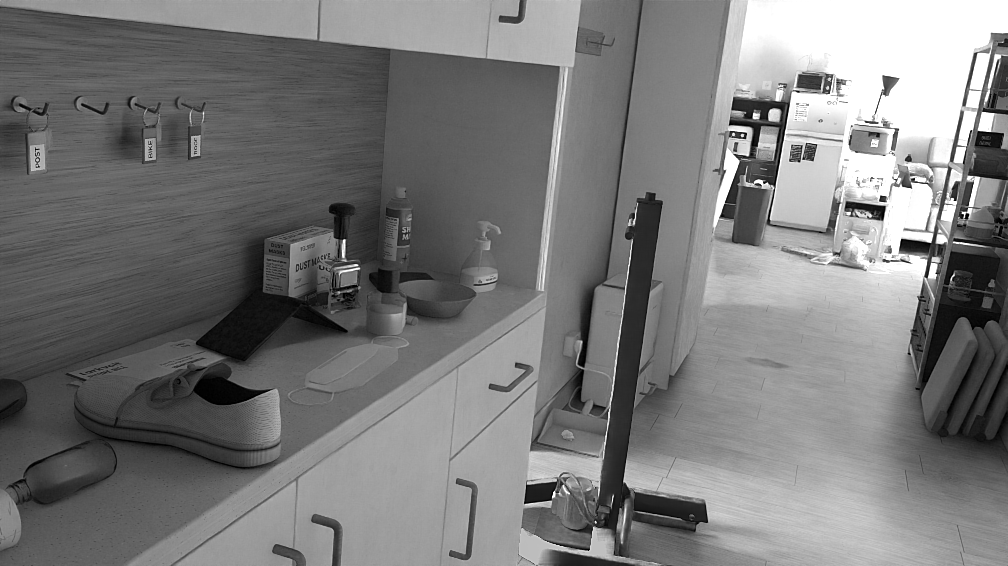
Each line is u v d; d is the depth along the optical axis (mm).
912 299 6215
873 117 8032
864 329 5280
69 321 1101
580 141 3175
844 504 2997
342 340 1312
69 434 932
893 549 2733
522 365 1610
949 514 3007
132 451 909
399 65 1736
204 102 1198
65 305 1090
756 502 2944
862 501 3034
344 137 1631
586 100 3155
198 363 1153
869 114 7865
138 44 1128
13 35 961
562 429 3363
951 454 3525
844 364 4553
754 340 4816
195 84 1237
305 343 1283
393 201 1701
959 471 3369
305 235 1447
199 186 1281
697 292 4182
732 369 4288
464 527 1506
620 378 2440
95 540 748
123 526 773
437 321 1453
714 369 4260
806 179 8615
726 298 5693
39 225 1034
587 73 3107
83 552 730
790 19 8889
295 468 942
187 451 915
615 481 2508
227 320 1241
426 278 1650
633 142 3759
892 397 4125
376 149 1752
